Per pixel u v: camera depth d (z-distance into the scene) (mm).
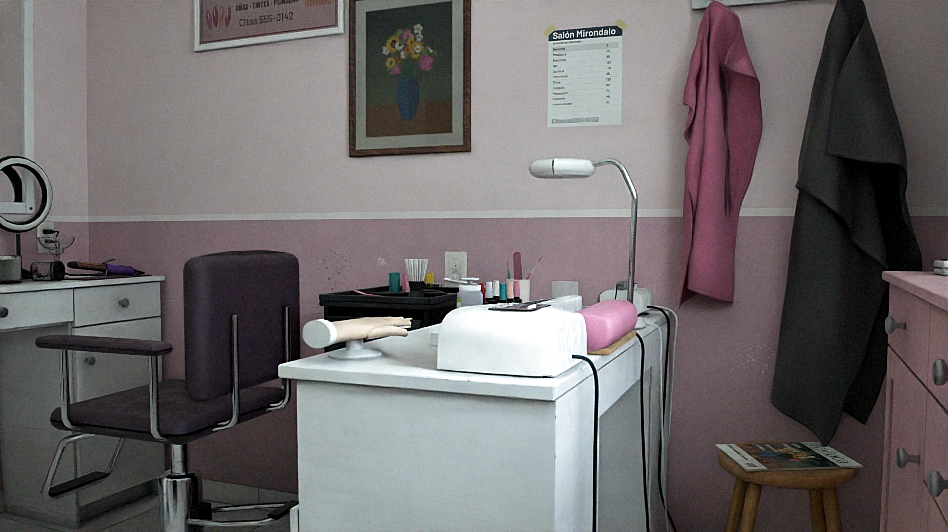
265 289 2107
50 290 2391
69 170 2904
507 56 2310
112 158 2928
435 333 1496
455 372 1208
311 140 2583
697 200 2026
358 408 1232
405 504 1208
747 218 2074
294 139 2608
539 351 1159
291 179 2620
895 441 1438
